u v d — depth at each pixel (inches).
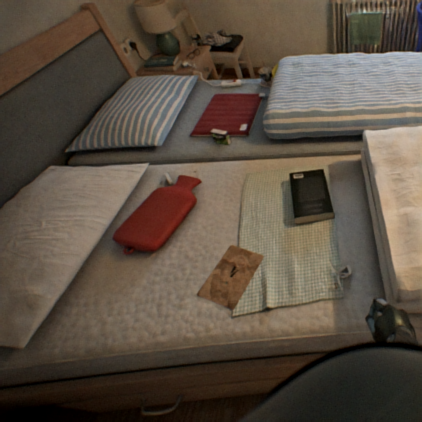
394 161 42.11
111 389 37.34
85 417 46.78
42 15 56.81
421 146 44.21
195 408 46.83
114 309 36.52
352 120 54.91
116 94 63.88
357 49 114.86
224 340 34.06
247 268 39.54
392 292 33.12
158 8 77.39
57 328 35.32
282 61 71.59
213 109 65.38
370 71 65.99
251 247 41.80
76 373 35.39
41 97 52.67
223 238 43.07
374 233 41.45
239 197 48.51
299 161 54.42
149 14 77.02
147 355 33.80
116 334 34.61
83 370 34.80
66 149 56.85
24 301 34.67
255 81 76.17
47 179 46.86
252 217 45.47
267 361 36.60
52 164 54.03
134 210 44.65
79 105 60.06
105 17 71.87
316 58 71.98
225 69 122.42
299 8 107.94
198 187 50.27
